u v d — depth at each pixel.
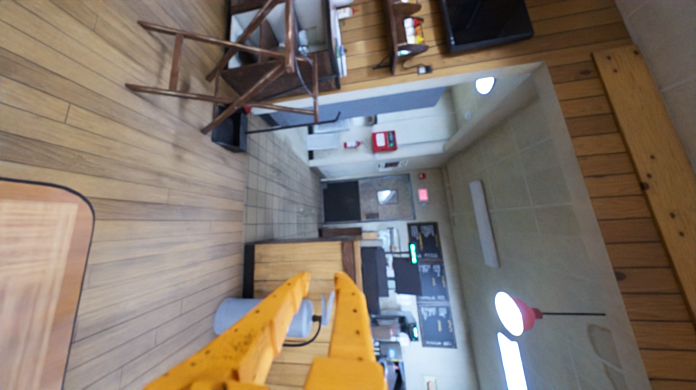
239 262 1.548
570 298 1.738
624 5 1.419
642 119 1.274
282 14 1.565
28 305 0.158
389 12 1.531
